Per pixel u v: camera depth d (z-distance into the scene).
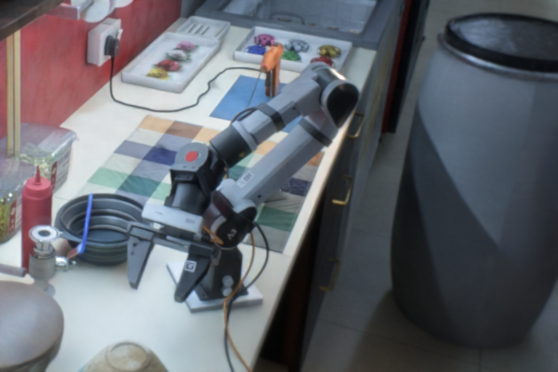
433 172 2.703
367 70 2.563
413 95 4.674
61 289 1.549
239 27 2.963
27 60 1.890
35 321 1.314
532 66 2.478
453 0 6.234
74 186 1.871
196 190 1.422
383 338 2.870
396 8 3.327
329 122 1.486
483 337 2.823
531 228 2.634
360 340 2.853
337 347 2.815
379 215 3.553
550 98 2.491
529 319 2.820
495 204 2.613
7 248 1.653
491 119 2.539
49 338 1.294
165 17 2.749
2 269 1.542
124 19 2.405
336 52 2.628
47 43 1.968
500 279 2.703
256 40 2.688
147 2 2.559
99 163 1.968
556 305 3.096
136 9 2.481
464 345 2.862
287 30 2.907
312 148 1.499
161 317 1.495
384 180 3.818
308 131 1.497
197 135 2.119
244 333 1.470
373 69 2.874
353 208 3.248
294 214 1.817
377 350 2.816
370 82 2.889
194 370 1.384
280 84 2.429
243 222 1.485
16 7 1.297
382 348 2.826
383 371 2.731
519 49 2.575
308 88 1.455
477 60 2.548
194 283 1.373
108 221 1.717
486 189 2.607
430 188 2.724
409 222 2.832
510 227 2.632
